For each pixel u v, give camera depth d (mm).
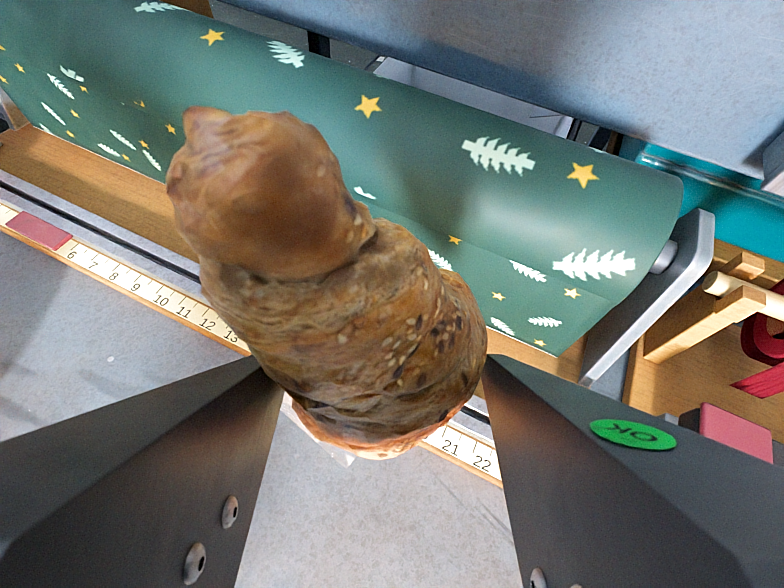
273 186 53
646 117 305
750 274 276
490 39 311
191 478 65
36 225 364
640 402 327
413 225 286
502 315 322
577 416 68
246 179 51
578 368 342
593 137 1092
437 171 255
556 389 85
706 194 454
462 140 252
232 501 81
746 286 261
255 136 52
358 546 274
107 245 357
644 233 231
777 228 448
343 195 64
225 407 79
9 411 304
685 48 264
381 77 282
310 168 57
